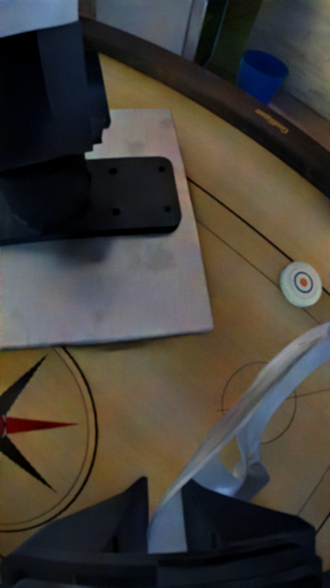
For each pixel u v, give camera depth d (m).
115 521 0.063
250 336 0.226
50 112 0.095
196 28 0.856
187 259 0.220
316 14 0.791
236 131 0.292
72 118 0.099
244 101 0.284
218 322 0.226
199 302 0.212
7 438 0.184
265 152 0.287
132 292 0.208
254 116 0.278
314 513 0.187
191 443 0.198
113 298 0.206
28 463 0.181
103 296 0.205
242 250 0.247
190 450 0.196
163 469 0.190
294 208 0.269
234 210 0.259
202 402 0.207
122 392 0.204
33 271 0.205
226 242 0.248
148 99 0.293
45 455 0.184
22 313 0.195
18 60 0.081
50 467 0.182
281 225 0.260
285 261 0.249
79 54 0.079
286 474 0.196
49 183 0.158
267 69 1.108
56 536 0.051
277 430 0.206
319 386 0.219
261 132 0.276
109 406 0.200
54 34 0.070
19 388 0.196
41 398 0.196
